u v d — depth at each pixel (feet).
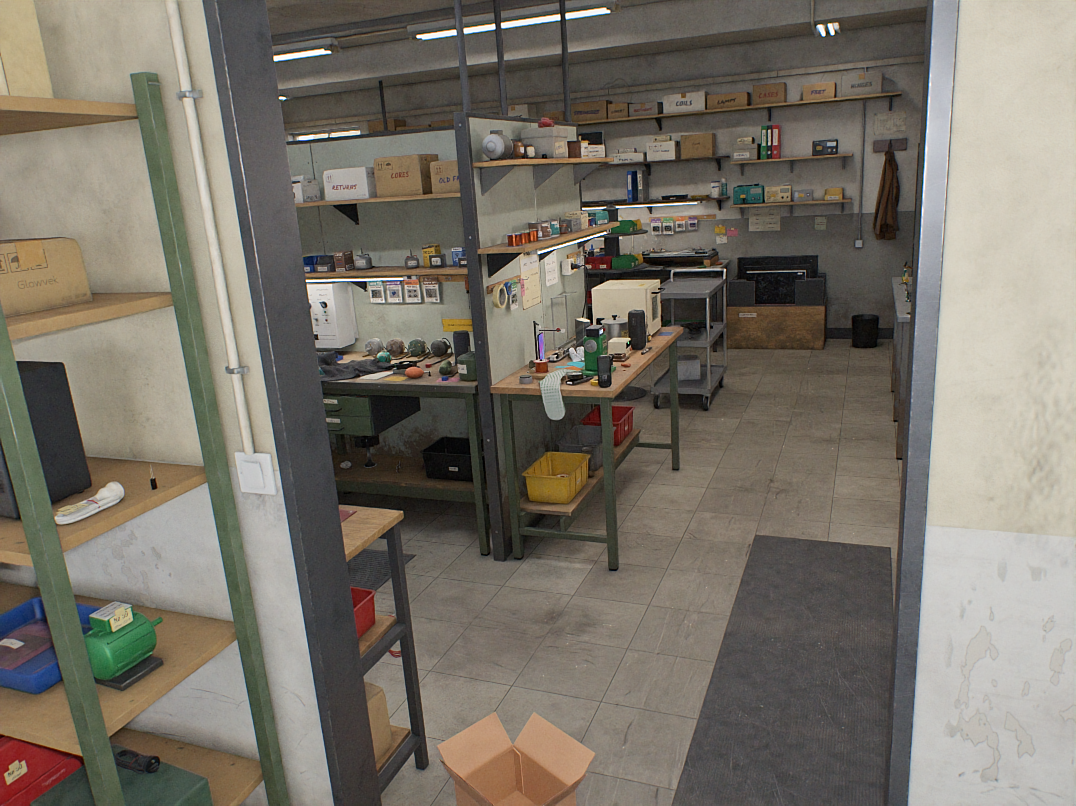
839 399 19.650
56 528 4.257
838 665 9.378
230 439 5.368
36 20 4.705
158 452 5.646
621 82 26.434
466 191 11.053
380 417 13.015
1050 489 3.649
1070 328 3.449
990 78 3.310
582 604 11.112
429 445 14.085
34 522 4.162
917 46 23.204
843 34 23.788
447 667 9.882
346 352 14.970
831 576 11.376
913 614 4.011
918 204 3.717
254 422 5.251
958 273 3.546
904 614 4.028
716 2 17.459
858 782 7.610
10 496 4.675
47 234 5.460
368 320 14.744
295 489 5.275
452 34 18.440
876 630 10.014
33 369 4.776
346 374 13.092
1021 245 3.431
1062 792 4.005
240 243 4.901
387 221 14.047
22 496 4.140
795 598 10.871
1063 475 3.614
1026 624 3.848
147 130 4.768
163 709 6.415
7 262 4.451
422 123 29.340
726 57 25.095
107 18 4.804
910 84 23.521
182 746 6.342
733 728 8.448
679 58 25.595
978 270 3.515
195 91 4.671
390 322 14.586
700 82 25.472
